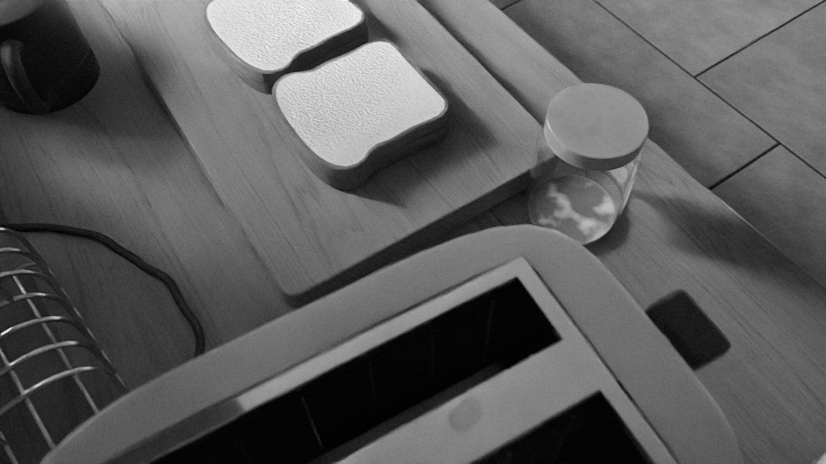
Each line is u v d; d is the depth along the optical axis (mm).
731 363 476
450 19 668
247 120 568
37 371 478
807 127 1787
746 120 1803
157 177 568
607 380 269
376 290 292
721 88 1865
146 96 617
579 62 1926
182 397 268
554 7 2050
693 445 256
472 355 340
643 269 516
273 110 574
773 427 452
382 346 280
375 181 533
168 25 631
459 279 295
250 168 541
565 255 301
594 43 1966
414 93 547
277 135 559
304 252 499
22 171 573
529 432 260
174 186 563
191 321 490
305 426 302
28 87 538
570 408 264
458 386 343
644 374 271
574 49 1954
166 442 258
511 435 258
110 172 571
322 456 325
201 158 547
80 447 258
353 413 319
